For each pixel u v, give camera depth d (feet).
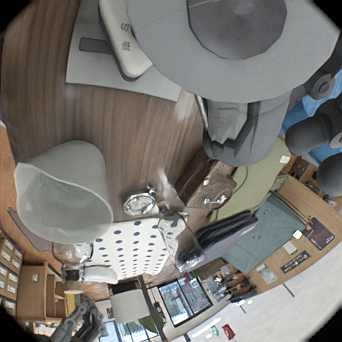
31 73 0.181
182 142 0.505
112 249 0.714
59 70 0.216
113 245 0.693
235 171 0.768
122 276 1.088
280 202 6.268
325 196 8.435
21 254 2.822
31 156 0.282
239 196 0.996
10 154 1.760
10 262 2.082
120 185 0.491
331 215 4.172
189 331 10.129
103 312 10.233
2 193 1.941
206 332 7.841
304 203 5.733
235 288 8.899
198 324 11.203
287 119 0.483
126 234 0.679
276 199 6.279
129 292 2.063
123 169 0.459
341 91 0.256
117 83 0.285
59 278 4.612
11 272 1.918
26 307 1.825
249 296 7.279
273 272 6.702
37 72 0.188
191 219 0.909
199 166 0.520
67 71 0.215
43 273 3.358
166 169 0.546
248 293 7.228
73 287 0.196
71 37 0.174
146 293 4.119
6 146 1.637
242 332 4.831
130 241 0.739
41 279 3.113
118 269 0.939
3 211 2.112
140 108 0.369
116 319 1.597
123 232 0.657
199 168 0.518
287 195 6.773
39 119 0.250
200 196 0.531
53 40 0.166
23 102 0.204
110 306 11.221
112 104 0.328
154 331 3.211
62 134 0.304
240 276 9.187
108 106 0.326
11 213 2.279
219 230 1.103
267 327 3.757
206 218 1.021
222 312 11.765
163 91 0.347
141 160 0.472
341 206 7.023
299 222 4.929
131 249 0.804
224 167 0.492
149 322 3.858
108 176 0.447
